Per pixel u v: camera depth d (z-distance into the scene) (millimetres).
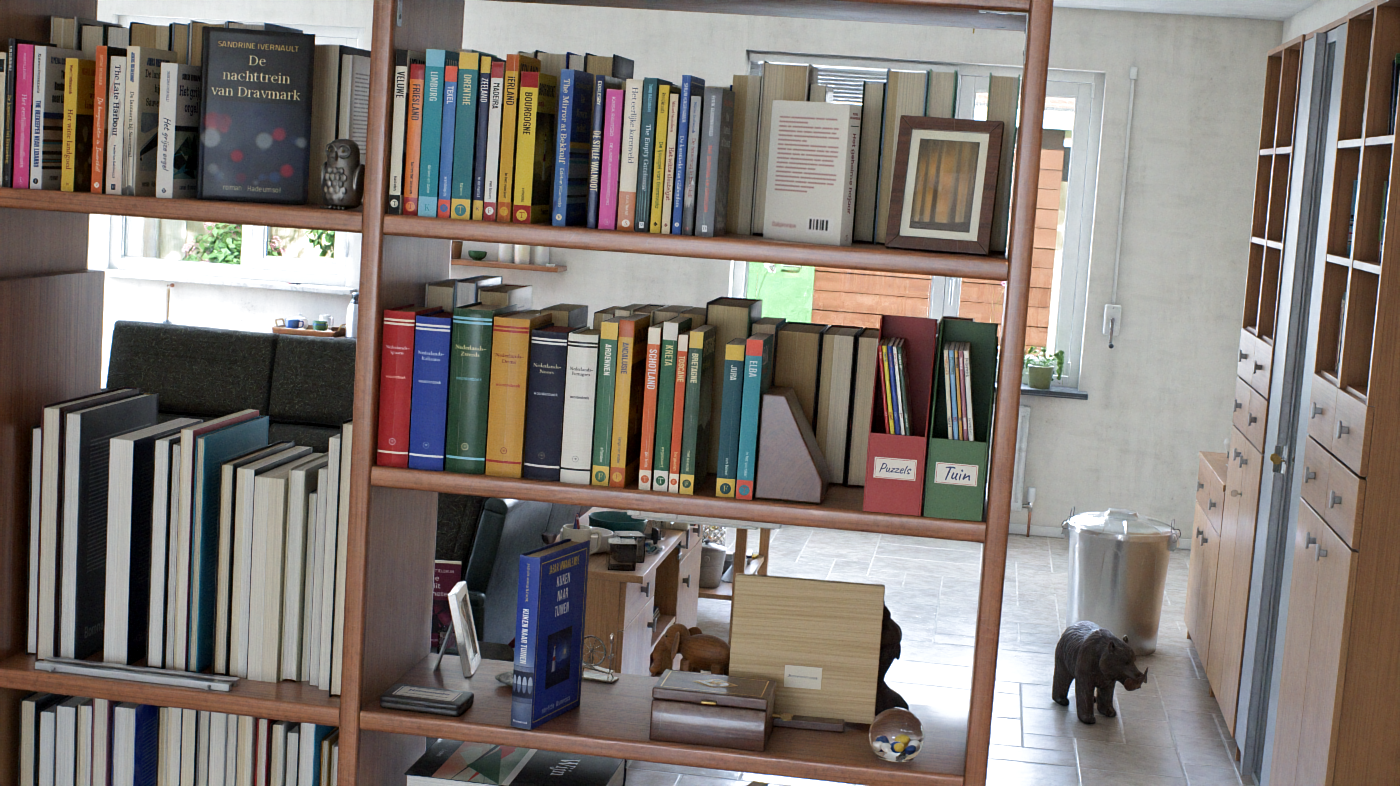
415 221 2551
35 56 2615
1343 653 4650
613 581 5577
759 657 2705
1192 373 9978
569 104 2516
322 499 2704
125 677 2695
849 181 2502
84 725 2835
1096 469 10100
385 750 2766
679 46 10190
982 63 9973
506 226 2534
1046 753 6299
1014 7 2411
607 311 2754
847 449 2687
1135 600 7640
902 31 10015
